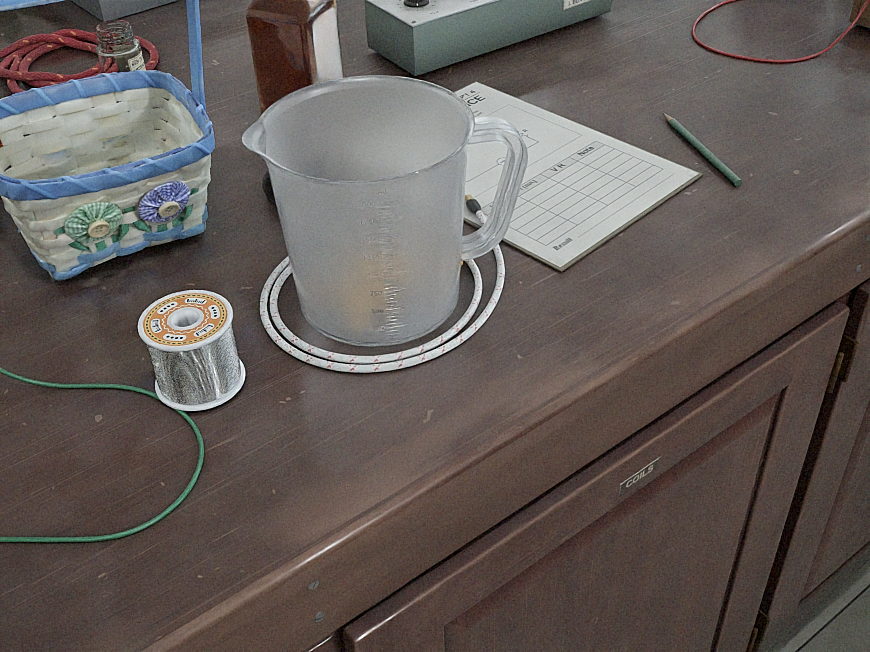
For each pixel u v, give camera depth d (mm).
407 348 768
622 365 750
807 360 980
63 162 895
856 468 1266
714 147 991
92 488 666
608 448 837
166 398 721
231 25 1264
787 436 1052
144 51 1210
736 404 925
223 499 655
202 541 629
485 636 835
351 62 1168
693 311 792
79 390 742
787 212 898
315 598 675
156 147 932
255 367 756
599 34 1209
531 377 738
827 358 1012
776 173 950
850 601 1609
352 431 700
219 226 907
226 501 654
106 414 721
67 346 782
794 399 1011
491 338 774
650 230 882
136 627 582
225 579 606
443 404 719
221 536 632
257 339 781
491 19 1142
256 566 613
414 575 742
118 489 665
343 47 1202
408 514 660
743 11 1251
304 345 765
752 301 825
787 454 1080
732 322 865
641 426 855
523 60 1159
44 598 599
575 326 782
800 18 1229
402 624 739
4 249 889
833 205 904
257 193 949
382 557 702
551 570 851
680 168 957
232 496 657
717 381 910
